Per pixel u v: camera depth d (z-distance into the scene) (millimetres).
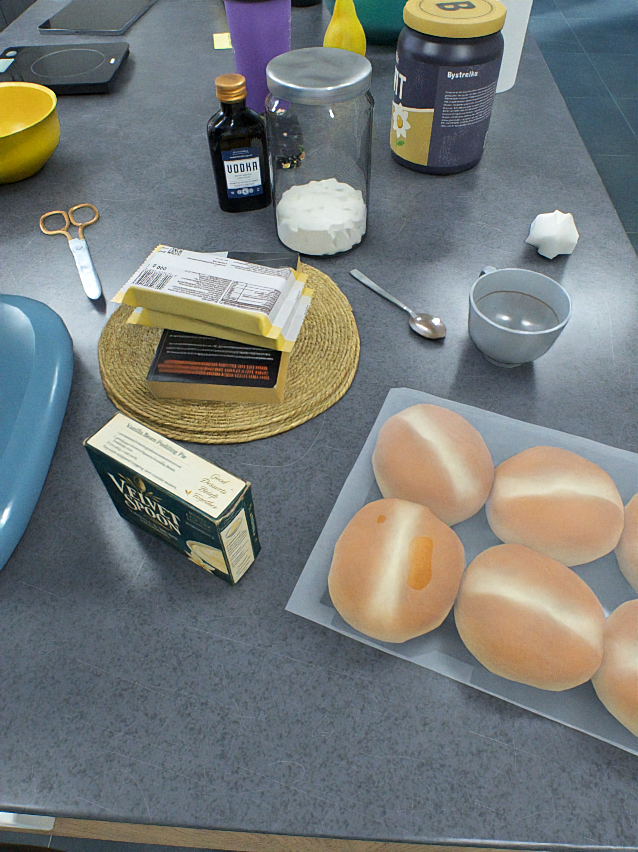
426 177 729
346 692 357
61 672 367
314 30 1056
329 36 899
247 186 659
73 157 777
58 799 324
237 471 460
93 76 893
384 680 361
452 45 618
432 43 623
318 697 356
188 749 339
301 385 505
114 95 897
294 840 593
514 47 835
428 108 667
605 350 536
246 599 395
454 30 604
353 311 574
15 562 414
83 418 496
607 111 2860
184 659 371
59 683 363
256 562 412
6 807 322
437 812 318
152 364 492
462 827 313
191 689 360
